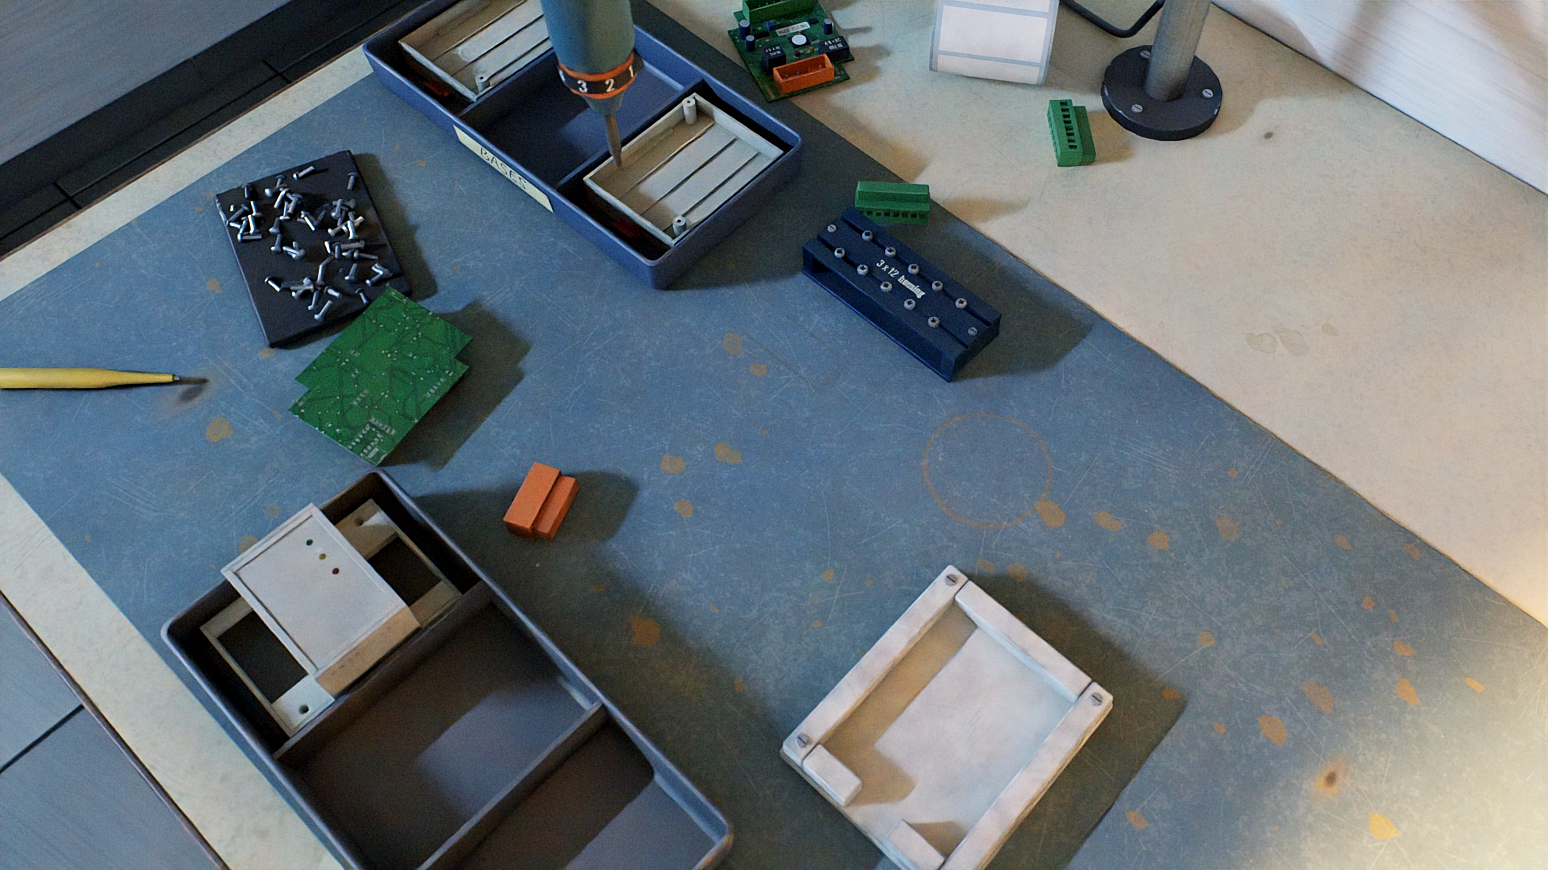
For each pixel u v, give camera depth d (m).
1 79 1.746
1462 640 0.645
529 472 0.655
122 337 0.705
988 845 0.563
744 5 0.858
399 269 0.731
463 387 0.698
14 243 1.824
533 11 0.843
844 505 0.670
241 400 0.687
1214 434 0.704
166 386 0.690
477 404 0.693
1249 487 0.687
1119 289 0.758
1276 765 0.606
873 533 0.662
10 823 1.399
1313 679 0.630
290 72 2.030
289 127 0.794
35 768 1.432
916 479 0.680
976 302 0.718
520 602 0.632
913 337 0.727
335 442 0.676
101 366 0.694
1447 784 0.605
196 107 1.981
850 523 0.664
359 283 0.724
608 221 0.761
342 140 0.791
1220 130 0.834
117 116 1.902
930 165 0.805
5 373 0.677
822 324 0.732
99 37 1.818
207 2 1.915
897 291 0.720
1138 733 0.611
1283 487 0.688
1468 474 0.700
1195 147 0.824
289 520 0.599
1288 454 0.700
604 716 0.591
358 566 0.589
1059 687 0.609
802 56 0.849
